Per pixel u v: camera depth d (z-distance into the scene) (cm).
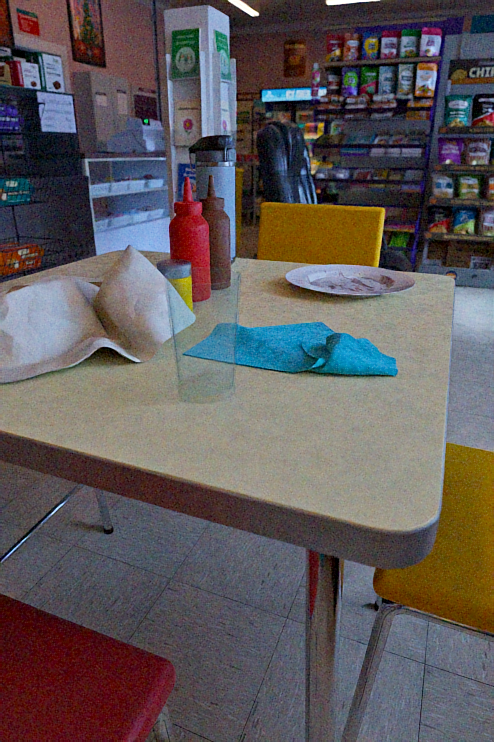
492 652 103.0
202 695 95.0
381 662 101.2
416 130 383.6
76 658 51.8
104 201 630.6
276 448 40.8
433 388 51.2
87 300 65.6
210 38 193.6
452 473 82.0
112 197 656.3
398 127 458.0
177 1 733.2
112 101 647.4
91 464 40.2
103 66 654.6
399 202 482.3
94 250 352.9
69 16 586.7
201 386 51.6
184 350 61.0
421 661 101.4
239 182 503.4
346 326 69.5
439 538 68.1
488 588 60.1
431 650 103.6
